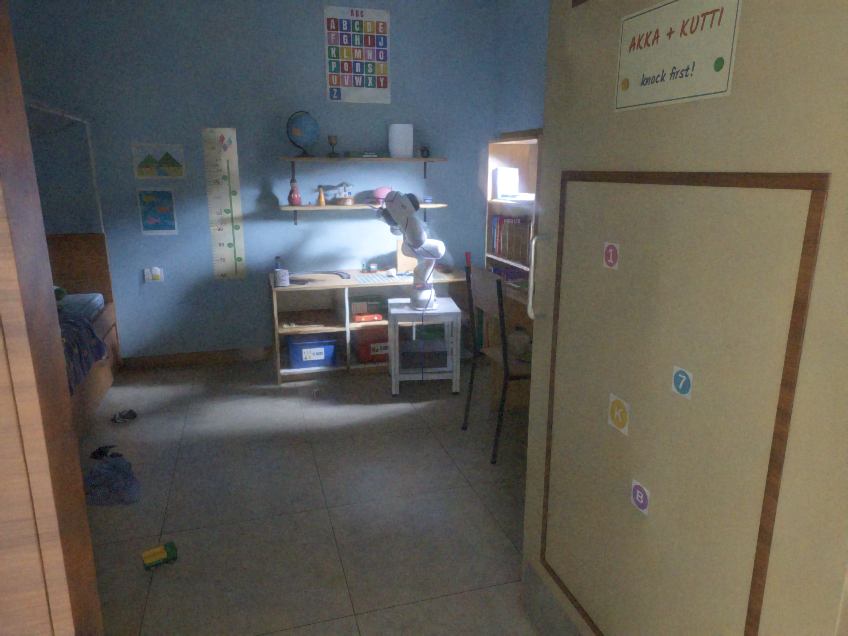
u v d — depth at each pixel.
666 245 1.073
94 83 3.513
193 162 3.755
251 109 3.778
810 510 0.834
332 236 4.107
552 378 1.504
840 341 0.774
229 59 3.679
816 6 0.777
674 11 1.016
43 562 0.388
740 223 0.912
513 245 3.563
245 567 2.012
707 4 0.946
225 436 2.980
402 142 3.914
